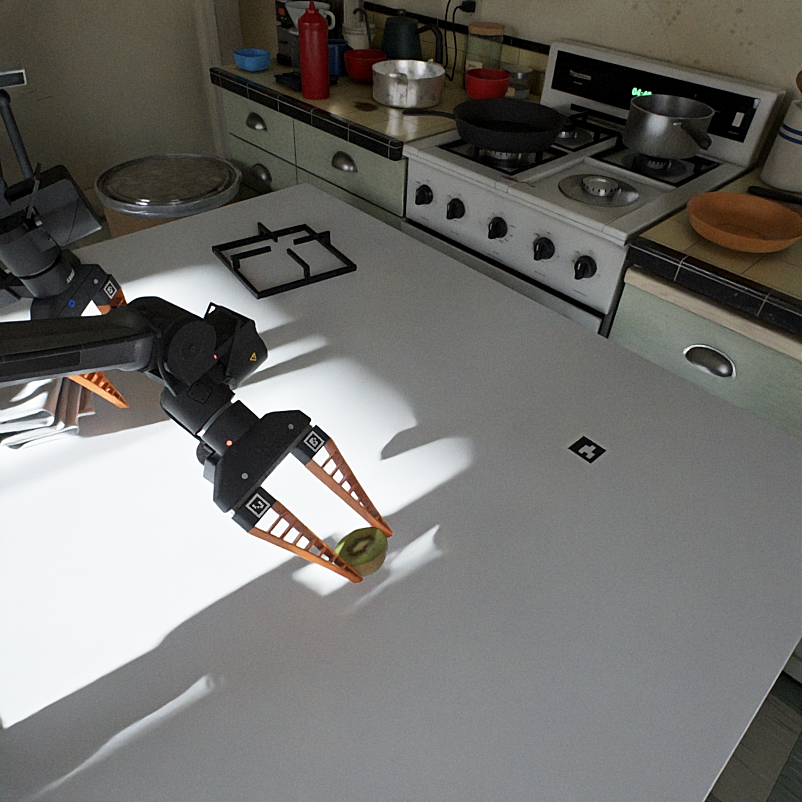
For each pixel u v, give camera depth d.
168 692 0.616
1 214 0.670
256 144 1.962
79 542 0.744
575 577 0.739
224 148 3.283
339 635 0.670
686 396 1.007
